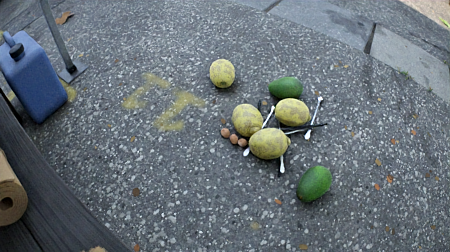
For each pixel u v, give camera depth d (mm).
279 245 527
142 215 572
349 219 550
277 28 998
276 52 903
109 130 716
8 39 573
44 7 631
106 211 575
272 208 579
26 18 1268
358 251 501
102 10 1164
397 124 710
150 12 1103
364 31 1023
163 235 545
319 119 725
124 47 947
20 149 395
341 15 1098
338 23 1048
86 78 852
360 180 608
